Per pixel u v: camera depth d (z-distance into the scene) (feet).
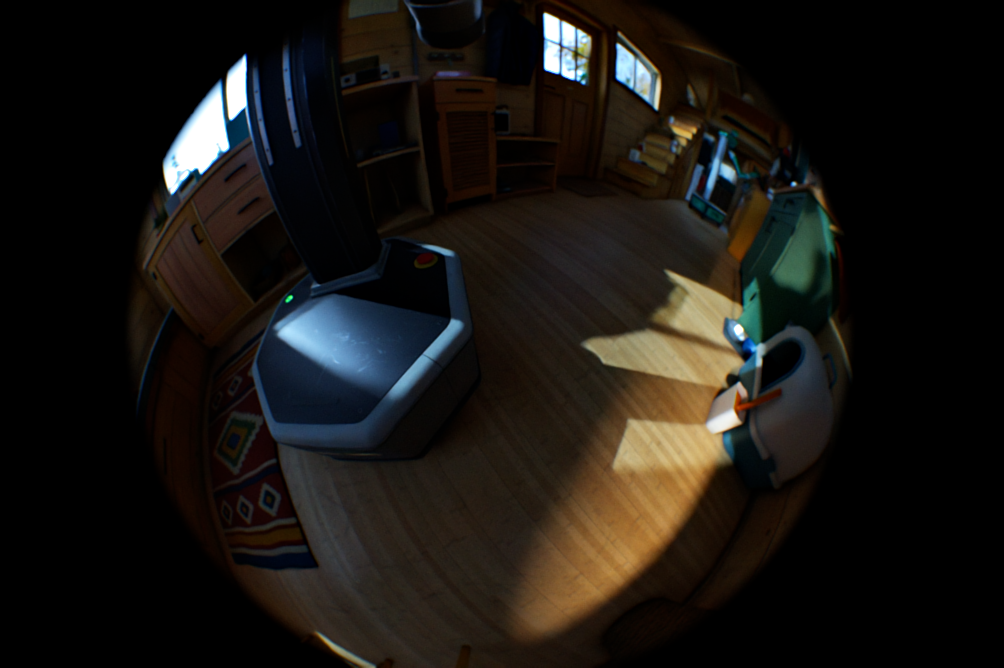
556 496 1.110
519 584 0.682
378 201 3.496
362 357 0.842
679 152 4.465
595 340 1.883
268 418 0.608
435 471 1.241
